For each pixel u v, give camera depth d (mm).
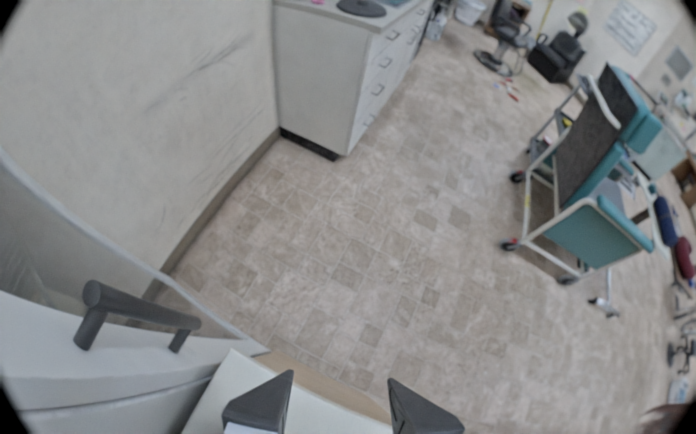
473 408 1014
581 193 959
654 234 815
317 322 1144
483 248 1457
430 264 1362
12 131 245
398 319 1202
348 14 829
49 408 63
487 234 1509
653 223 862
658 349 1218
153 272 800
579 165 979
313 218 1389
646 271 1630
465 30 3176
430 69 2321
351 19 824
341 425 296
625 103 627
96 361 124
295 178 1489
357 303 1214
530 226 1598
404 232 1430
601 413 968
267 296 1163
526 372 1120
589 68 2627
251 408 94
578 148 1019
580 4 2264
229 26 761
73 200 492
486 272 1386
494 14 2193
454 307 1265
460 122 1980
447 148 1801
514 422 975
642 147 619
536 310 1309
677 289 1615
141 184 752
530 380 1098
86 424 91
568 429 933
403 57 1556
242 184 1419
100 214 612
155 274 815
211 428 261
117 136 575
